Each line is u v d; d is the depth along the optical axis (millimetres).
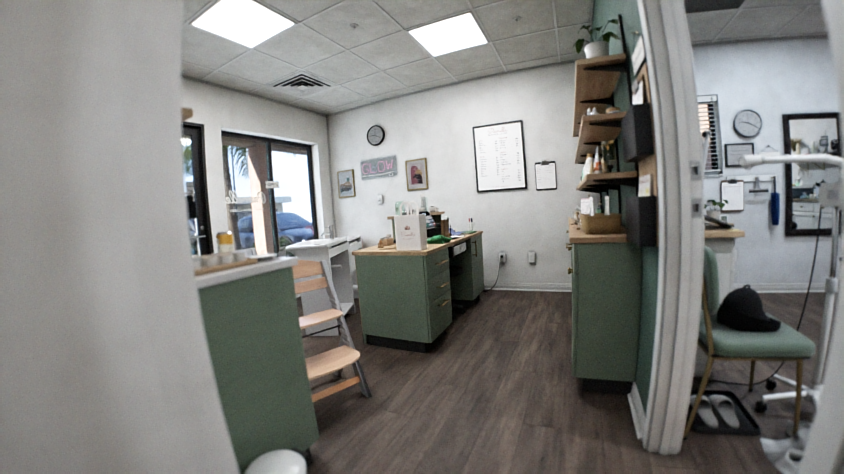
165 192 574
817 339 1557
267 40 2387
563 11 2242
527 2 2139
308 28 2308
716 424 1112
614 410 1382
